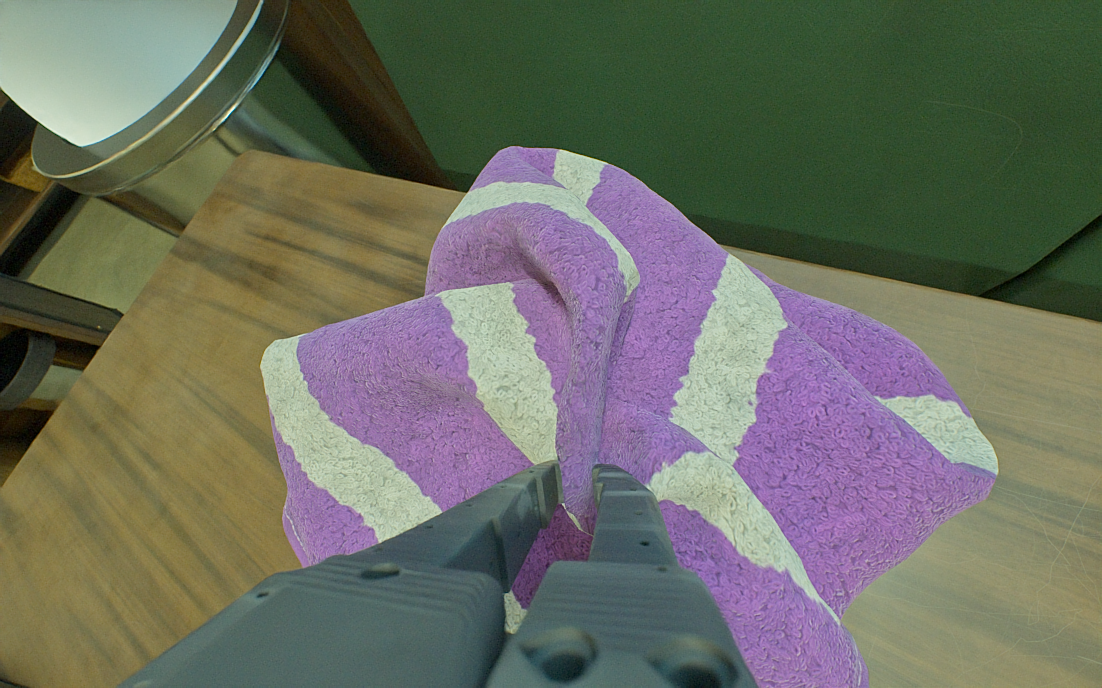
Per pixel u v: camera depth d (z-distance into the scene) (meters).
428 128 0.524
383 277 0.227
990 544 0.117
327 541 0.131
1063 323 0.129
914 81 0.260
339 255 0.245
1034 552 0.114
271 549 0.189
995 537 0.117
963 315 0.138
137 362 0.269
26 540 0.242
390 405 0.127
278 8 0.433
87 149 0.418
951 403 0.109
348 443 0.132
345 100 0.522
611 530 0.068
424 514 0.132
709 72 0.312
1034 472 0.119
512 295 0.123
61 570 0.225
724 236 0.459
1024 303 0.367
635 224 0.144
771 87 0.301
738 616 0.090
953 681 0.110
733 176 0.379
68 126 0.434
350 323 0.130
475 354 0.111
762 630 0.088
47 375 1.083
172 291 0.285
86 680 0.195
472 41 0.385
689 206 0.434
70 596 0.217
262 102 0.432
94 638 0.202
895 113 0.280
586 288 0.093
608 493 0.083
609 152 0.422
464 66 0.414
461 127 0.494
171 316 0.275
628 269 0.105
